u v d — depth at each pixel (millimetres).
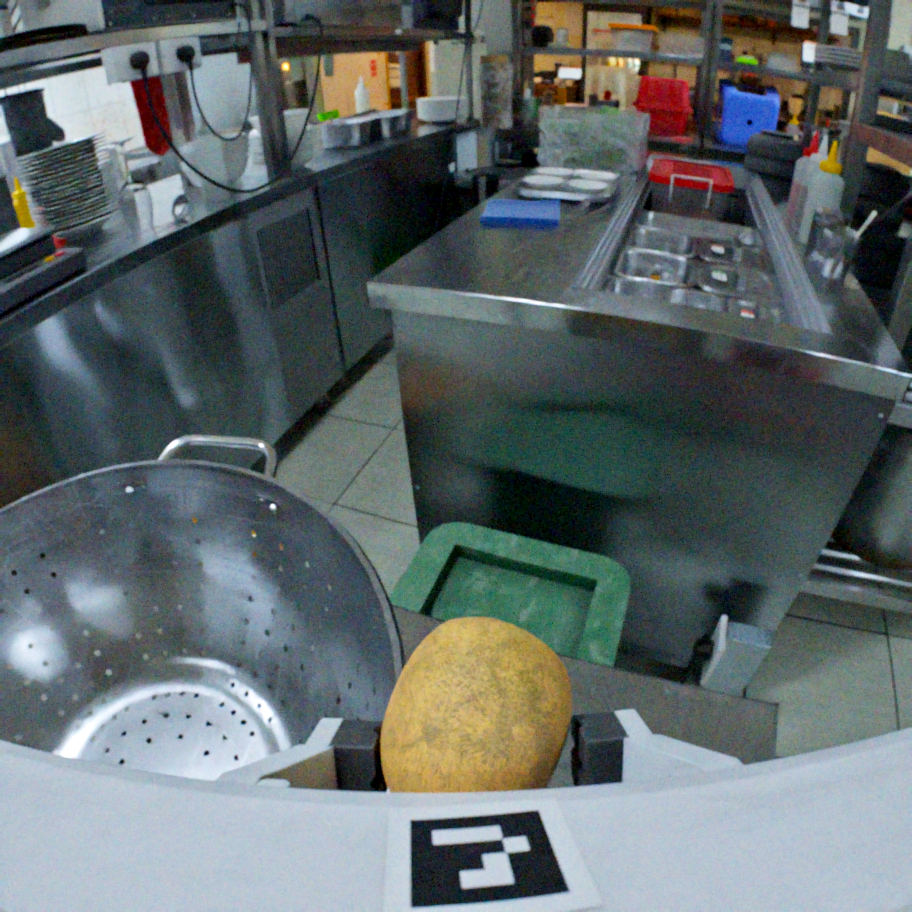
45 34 704
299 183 1502
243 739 261
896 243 1126
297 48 1629
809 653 1201
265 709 272
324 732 110
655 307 703
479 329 776
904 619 1244
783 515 782
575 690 303
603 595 803
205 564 293
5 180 988
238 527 282
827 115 2799
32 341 863
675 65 4585
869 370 599
